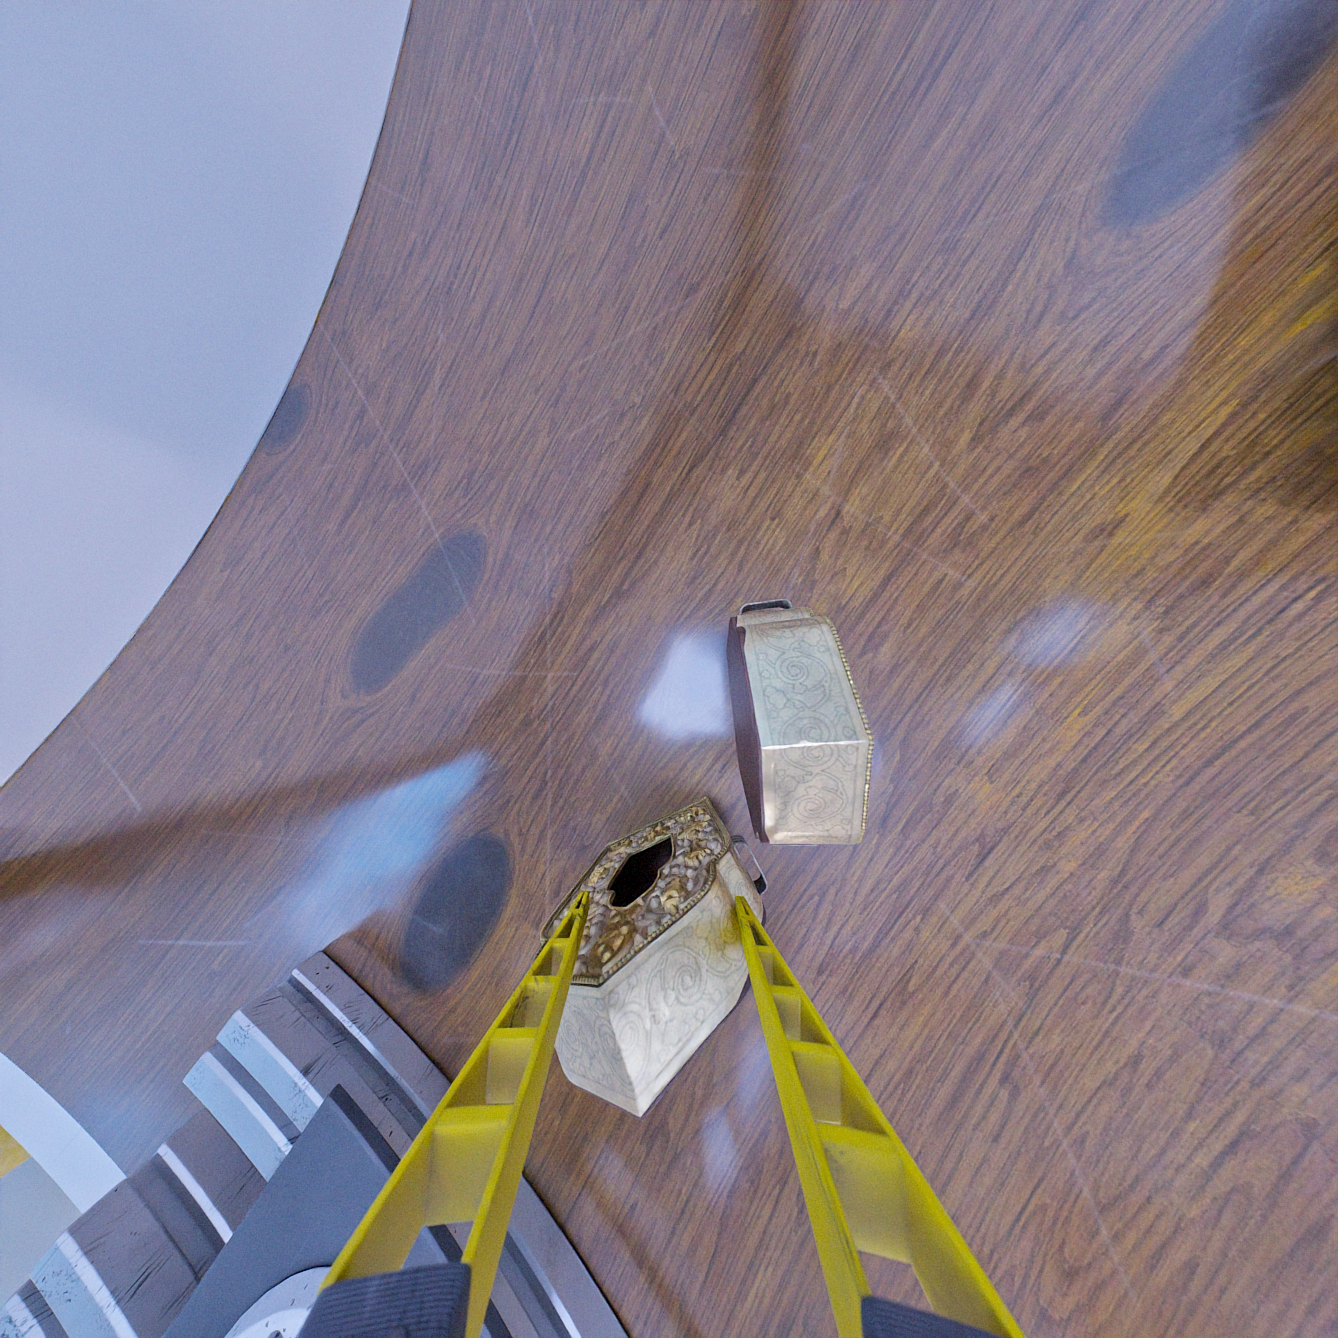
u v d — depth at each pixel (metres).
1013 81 0.230
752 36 0.254
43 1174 0.905
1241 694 0.202
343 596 0.297
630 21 0.268
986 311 0.226
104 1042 0.308
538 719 0.265
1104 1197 0.207
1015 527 0.218
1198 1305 0.203
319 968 0.276
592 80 0.271
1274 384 0.206
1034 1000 0.210
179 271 0.260
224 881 0.302
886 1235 0.083
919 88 0.237
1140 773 0.206
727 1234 0.233
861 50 0.243
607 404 0.264
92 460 0.269
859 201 0.240
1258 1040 0.199
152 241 0.251
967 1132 0.214
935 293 0.230
